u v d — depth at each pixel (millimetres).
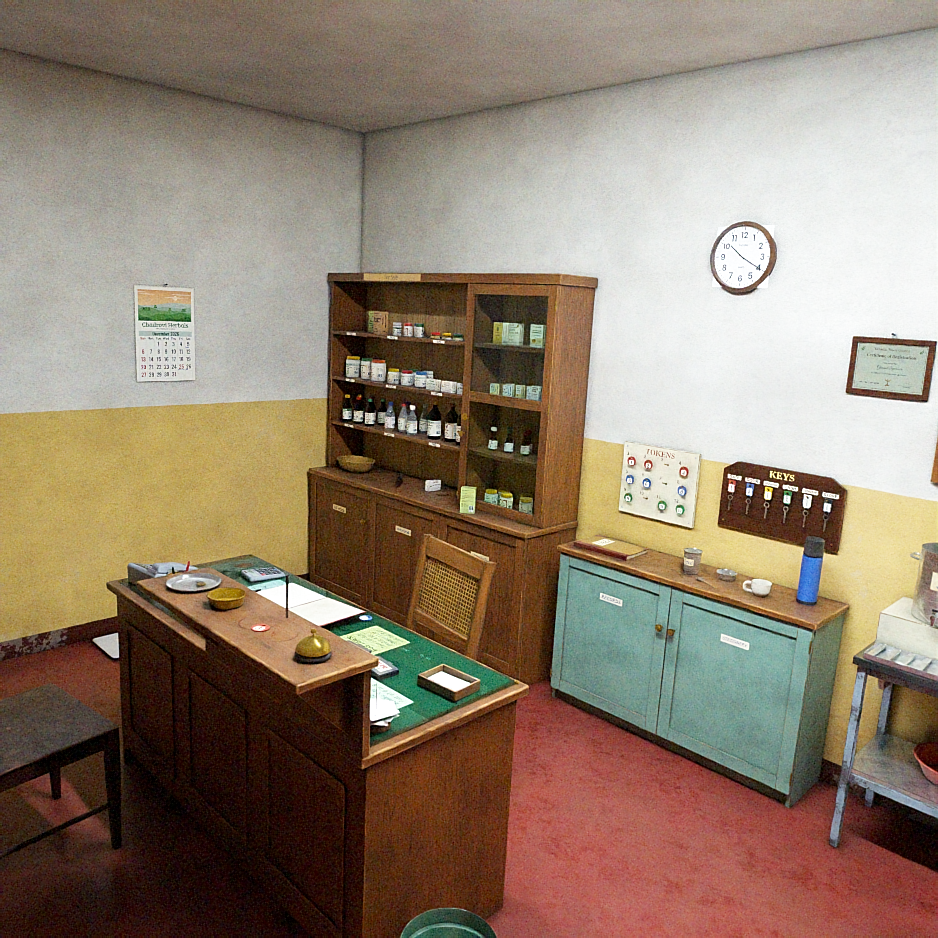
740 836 2909
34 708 2672
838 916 2524
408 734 2053
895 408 2957
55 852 2631
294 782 2228
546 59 3341
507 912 2480
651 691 3472
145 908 2411
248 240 4540
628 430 3804
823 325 3113
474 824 2320
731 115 3287
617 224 3731
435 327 4657
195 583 2303
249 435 4761
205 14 2998
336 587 4961
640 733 3584
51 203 3786
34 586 4032
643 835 2890
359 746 1929
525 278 3781
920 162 2813
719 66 3301
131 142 3996
